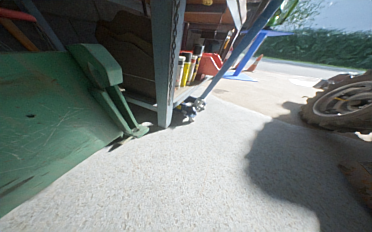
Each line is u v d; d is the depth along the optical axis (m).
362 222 0.353
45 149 0.193
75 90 0.192
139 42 0.296
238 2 0.566
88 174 0.396
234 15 0.657
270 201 0.379
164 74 0.330
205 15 0.896
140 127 0.355
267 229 0.319
